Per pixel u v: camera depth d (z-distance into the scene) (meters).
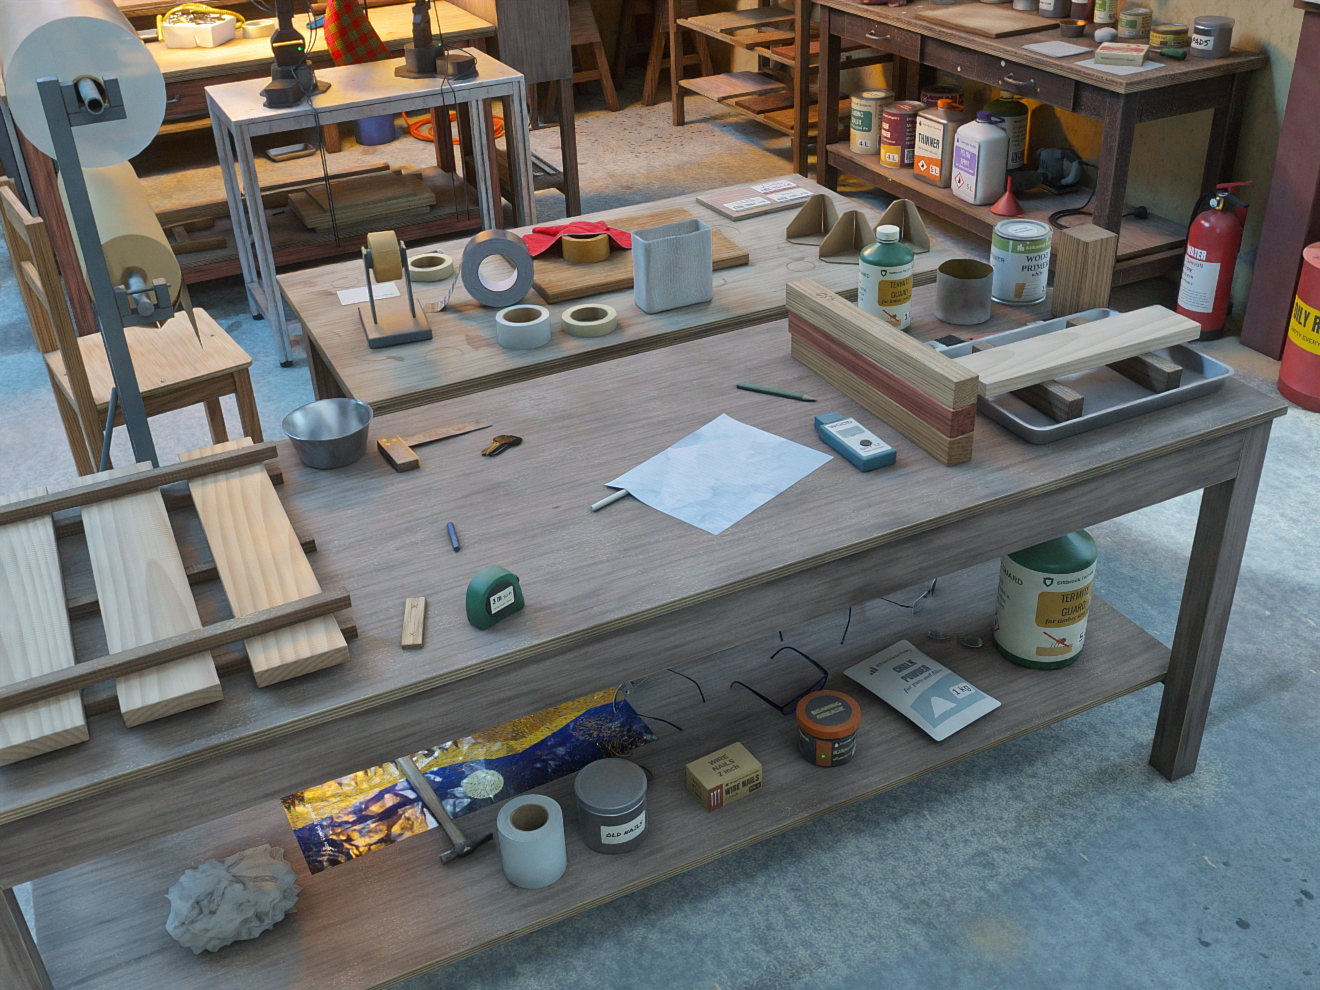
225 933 1.917
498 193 4.887
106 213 2.253
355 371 2.407
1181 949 2.139
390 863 2.082
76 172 1.956
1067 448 1.994
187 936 1.909
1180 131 4.314
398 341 2.496
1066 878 2.278
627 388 2.232
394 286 2.755
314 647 1.574
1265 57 3.920
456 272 2.810
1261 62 3.924
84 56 2.000
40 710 1.494
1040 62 4.019
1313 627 2.846
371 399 2.306
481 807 2.180
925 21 4.513
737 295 2.636
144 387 3.112
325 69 4.313
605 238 2.753
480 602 1.641
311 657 1.562
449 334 2.532
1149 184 4.496
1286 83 3.901
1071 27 4.200
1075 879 2.275
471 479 1.991
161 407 3.149
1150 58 3.947
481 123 4.596
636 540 1.826
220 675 1.599
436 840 2.120
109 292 2.054
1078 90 3.956
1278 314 3.886
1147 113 3.873
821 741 2.195
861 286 2.340
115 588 1.701
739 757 2.183
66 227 4.290
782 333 2.397
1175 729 2.415
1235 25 4.012
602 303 2.630
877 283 2.308
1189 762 2.459
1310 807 2.394
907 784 2.492
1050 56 4.016
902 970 2.129
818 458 1.999
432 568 1.788
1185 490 2.084
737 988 2.114
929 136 4.745
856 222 2.785
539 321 2.447
